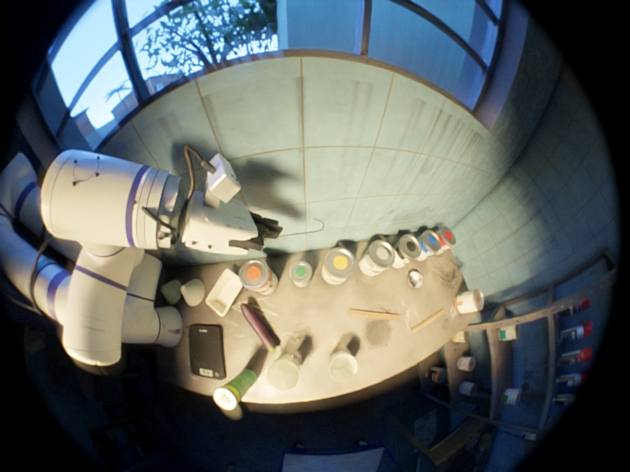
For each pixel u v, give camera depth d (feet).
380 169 0.949
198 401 1.991
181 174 0.677
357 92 0.485
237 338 1.352
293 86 0.447
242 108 0.489
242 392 0.747
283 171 0.866
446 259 1.827
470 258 2.046
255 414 2.106
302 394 1.007
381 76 0.398
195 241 0.449
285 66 0.360
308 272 1.517
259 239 0.684
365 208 1.361
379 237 2.076
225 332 1.378
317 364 1.215
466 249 2.164
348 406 2.308
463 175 1.027
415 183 1.115
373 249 1.560
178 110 0.375
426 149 0.783
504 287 1.073
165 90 0.343
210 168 0.392
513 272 0.909
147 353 2.465
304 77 0.415
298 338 1.387
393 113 0.574
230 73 0.331
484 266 1.649
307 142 0.718
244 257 1.879
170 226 0.344
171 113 0.368
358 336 1.372
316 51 0.407
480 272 1.745
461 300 1.287
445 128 0.601
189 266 1.841
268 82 0.412
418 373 2.564
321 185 1.024
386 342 1.294
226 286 1.704
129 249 0.367
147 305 0.927
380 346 1.277
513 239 0.954
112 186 0.165
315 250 2.003
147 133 0.375
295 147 0.735
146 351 2.495
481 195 1.454
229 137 0.596
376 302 1.581
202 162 0.370
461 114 0.464
